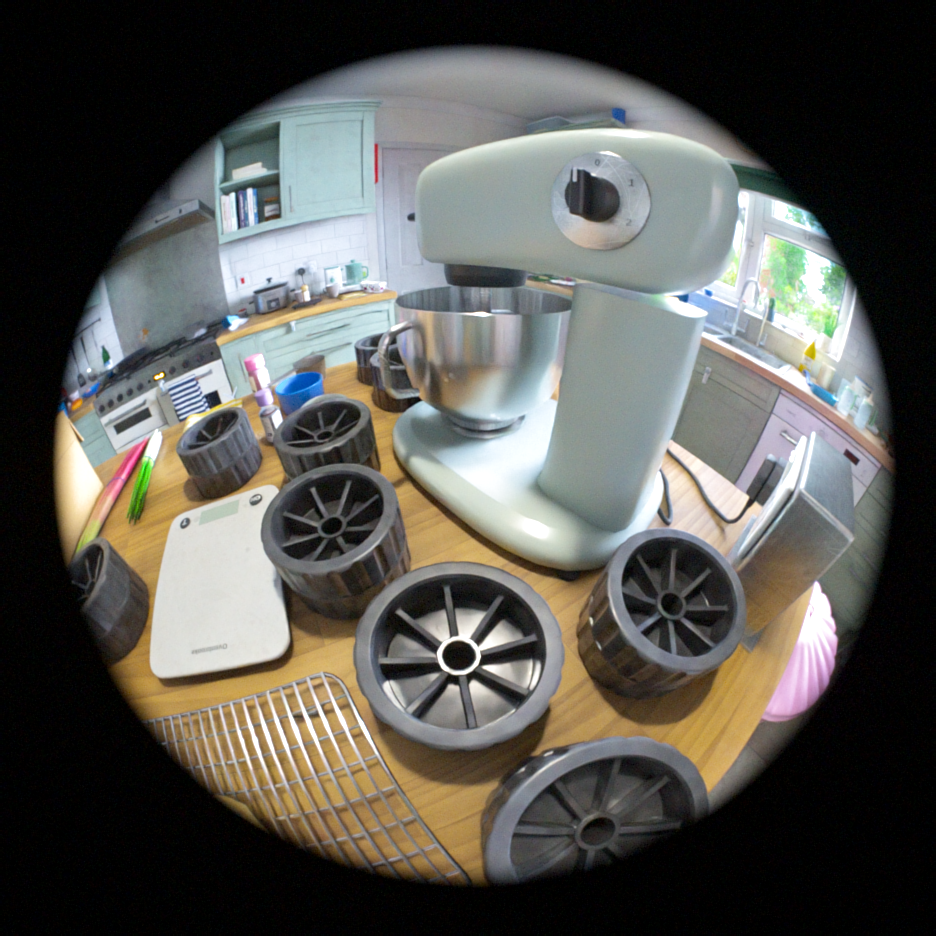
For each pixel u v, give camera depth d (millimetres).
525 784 95
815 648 319
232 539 267
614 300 177
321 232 1551
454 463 340
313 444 339
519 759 152
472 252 231
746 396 1064
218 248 1220
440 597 207
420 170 1597
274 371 1453
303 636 217
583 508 276
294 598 244
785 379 842
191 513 289
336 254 1701
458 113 1347
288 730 152
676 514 326
